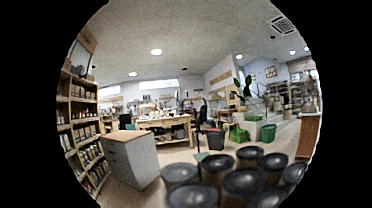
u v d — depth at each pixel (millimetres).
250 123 2596
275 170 516
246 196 431
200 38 2463
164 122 2743
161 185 1294
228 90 4017
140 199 898
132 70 3975
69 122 592
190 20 1698
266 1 488
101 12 547
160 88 5764
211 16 1571
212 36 2366
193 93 6159
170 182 703
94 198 340
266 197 306
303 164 299
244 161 895
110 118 5063
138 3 899
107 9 600
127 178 1156
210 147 2542
